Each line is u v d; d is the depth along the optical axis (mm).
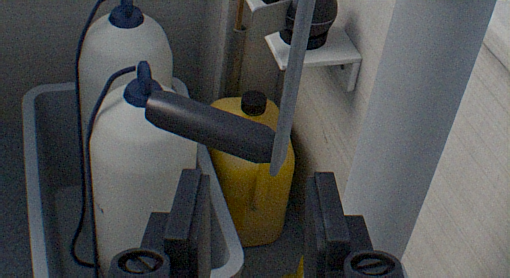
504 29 728
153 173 887
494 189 794
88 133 900
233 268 974
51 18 1347
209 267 169
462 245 860
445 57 508
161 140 884
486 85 801
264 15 1008
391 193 582
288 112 424
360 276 129
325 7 1043
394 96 536
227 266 975
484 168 811
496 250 794
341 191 1201
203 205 151
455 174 869
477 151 823
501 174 781
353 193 608
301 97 1353
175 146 903
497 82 782
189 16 1500
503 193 779
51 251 1001
